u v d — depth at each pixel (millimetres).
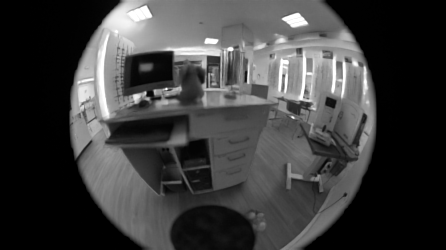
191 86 419
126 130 324
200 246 77
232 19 1805
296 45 2128
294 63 2594
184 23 1837
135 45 2056
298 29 1351
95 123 1572
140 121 482
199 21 1868
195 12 1366
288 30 1659
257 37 2859
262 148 1559
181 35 2661
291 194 659
